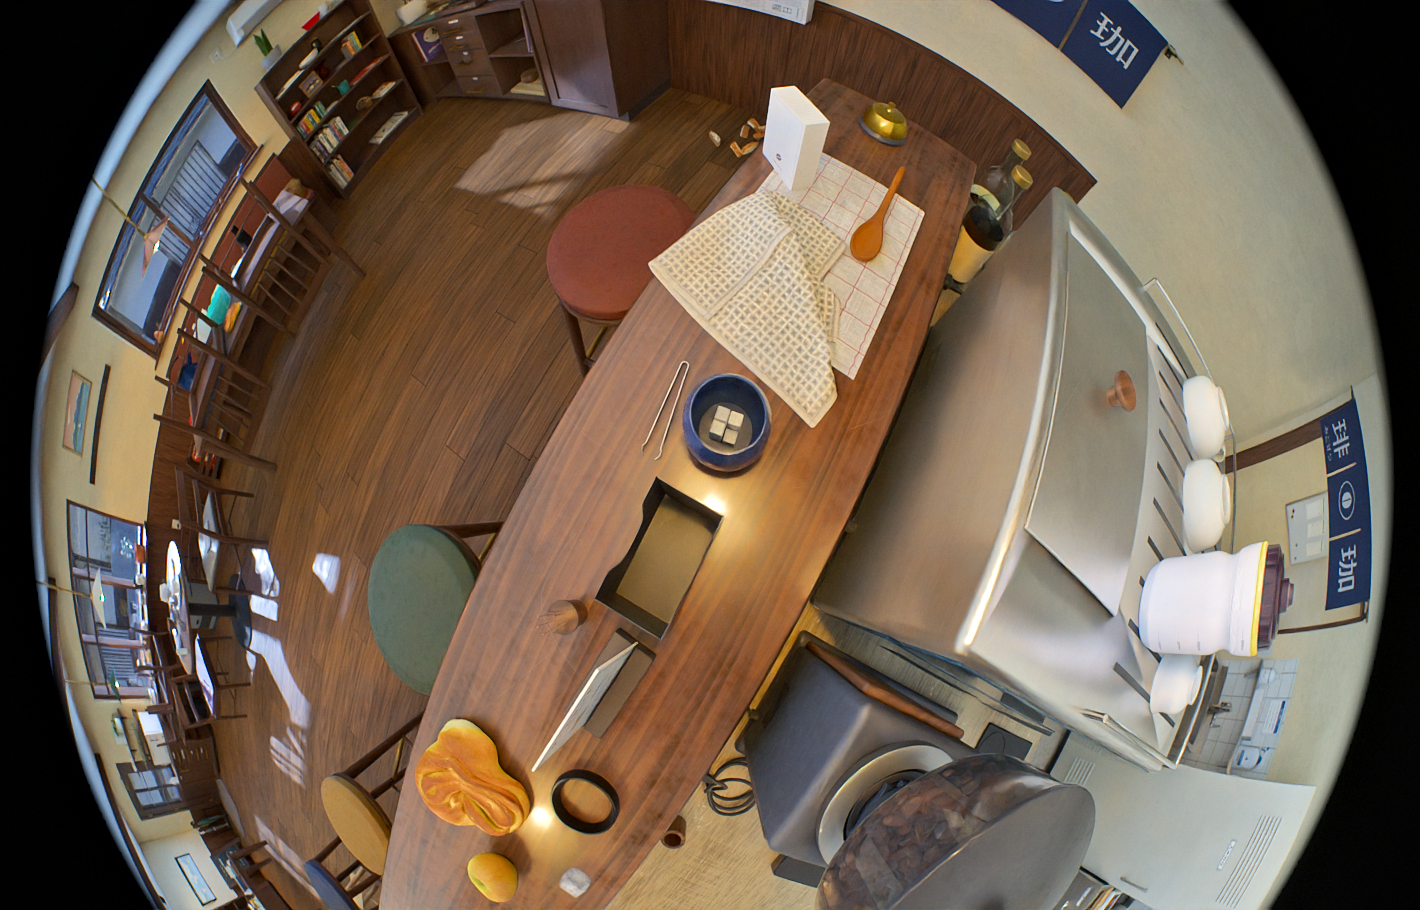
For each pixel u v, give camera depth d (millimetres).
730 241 496
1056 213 270
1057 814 123
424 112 1854
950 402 419
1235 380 716
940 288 509
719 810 562
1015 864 117
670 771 424
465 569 751
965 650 216
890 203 525
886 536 433
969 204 589
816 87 567
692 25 1331
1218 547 224
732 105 1789
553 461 467
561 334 1586
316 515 1465
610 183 1695
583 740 426
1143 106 363
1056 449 228
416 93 1747
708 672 440
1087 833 119
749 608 450
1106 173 810
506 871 355
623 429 473
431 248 1652
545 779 417
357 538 1459
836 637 602
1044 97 764
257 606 1371
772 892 536
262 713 1261
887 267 508
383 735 1339
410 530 756
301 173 1275
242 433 1510
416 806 397
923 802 185
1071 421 231
